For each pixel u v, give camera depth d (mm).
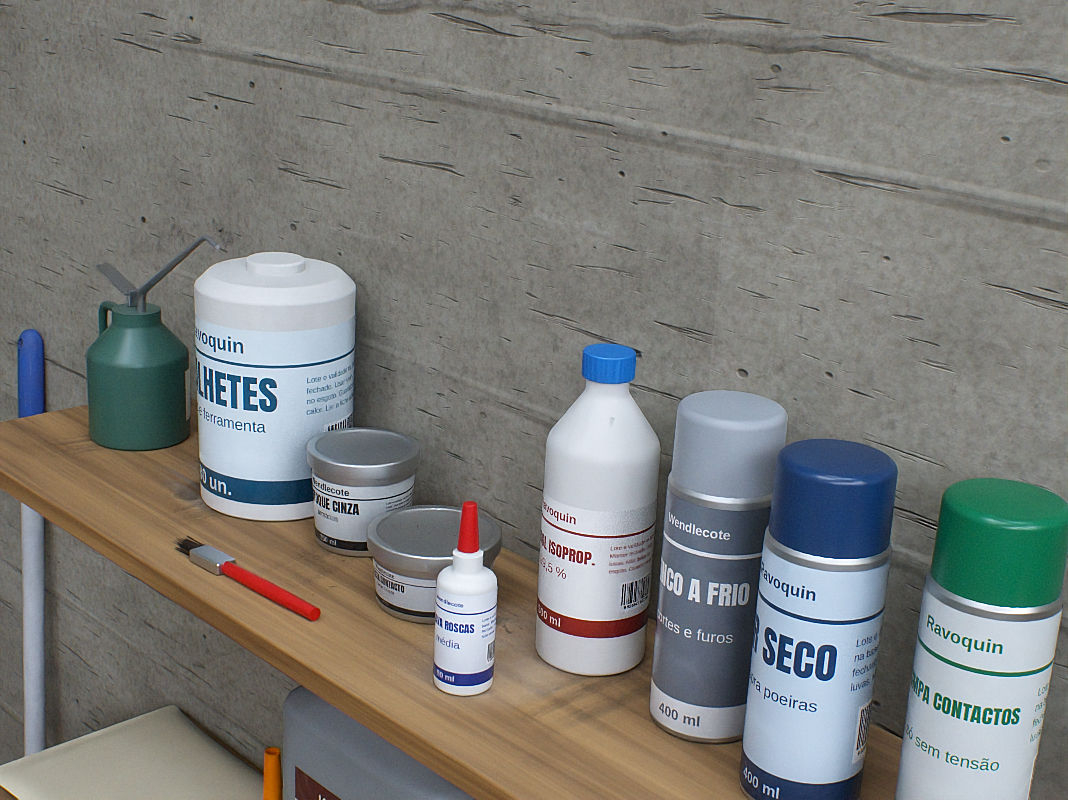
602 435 920
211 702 1517
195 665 1526
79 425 1348
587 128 1008
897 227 852
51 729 1809
